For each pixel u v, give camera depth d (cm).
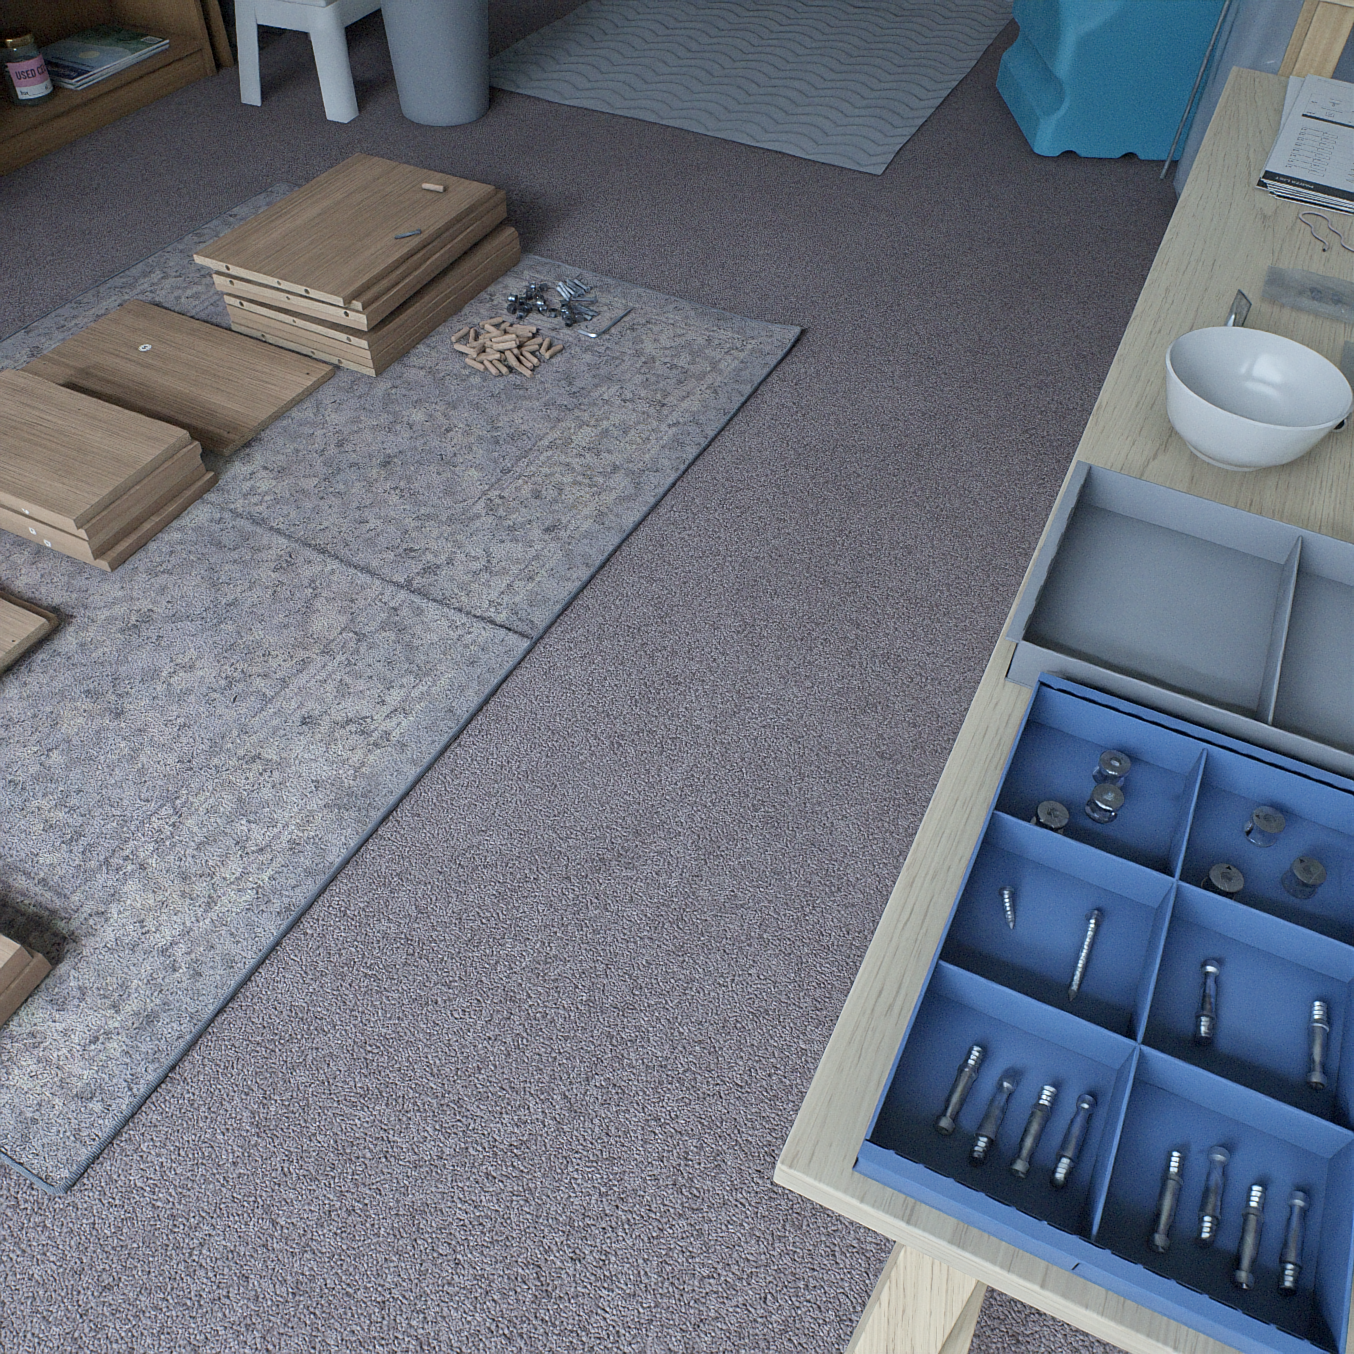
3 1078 105.6
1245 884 49.6
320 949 116.8
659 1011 113.5
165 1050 108.2
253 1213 99.3
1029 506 168.7
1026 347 198.1
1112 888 49.0
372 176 202.7
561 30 293.8
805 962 117.7
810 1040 112.0
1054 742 54.7
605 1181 102.3
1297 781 50.8
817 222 226.6
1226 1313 35.7
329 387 181.9
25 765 130.1
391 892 121.6
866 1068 43.8
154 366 181.8
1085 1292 38.6
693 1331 94.3
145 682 139.1
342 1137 104.1
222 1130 104.1
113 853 122.7
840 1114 42.5
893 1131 42.0
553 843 126.4
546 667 144.0
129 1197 99.7
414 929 118.7
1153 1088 43.3
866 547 161.3
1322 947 45.8
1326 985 46.4
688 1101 107.5
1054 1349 94.1
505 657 143.9
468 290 198.8
